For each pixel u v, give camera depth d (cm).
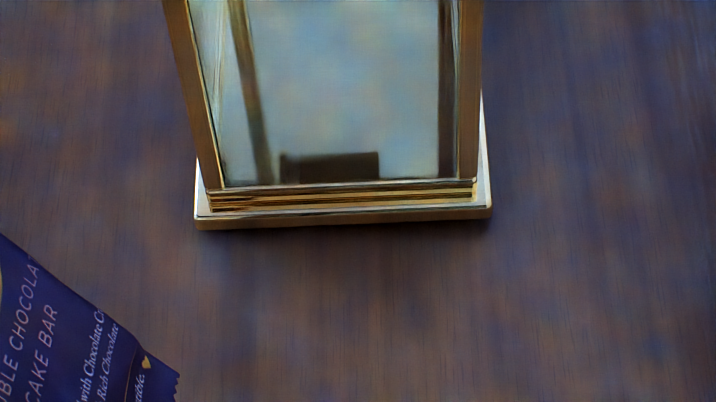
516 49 83.3
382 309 73.9
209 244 76.6
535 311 73.4
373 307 74.0
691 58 82.4
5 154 80.6
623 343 72.2
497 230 76.3
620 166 78.3
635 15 84.4
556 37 83.7
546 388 71.0
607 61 82.5
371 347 72.7
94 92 82.8
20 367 36.9
